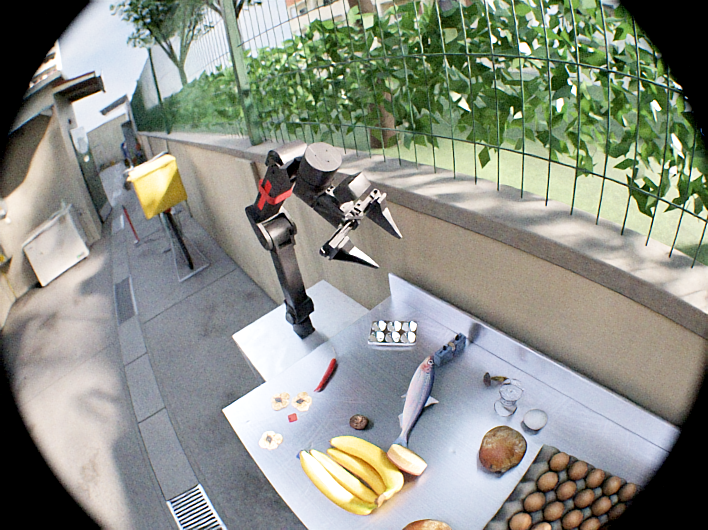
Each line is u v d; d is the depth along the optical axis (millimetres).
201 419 1644
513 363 716
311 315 1101
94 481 1179
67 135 3808
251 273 2659
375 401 720
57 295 3200
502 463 492
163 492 1216
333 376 798
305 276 1666
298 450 636
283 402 744
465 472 532
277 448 643
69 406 1677
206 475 1333
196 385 1864
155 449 1453
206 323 2359
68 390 1818
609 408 505
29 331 2586
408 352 824
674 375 379
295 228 821
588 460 457
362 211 611
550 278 590
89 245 4245
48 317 2782
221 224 2761
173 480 1289
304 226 1389
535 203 658
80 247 3825
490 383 672
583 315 551
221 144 1813
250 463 1400
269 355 978
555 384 625
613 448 450
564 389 606
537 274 613
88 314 2700
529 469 485
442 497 498
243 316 2370
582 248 503
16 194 3049
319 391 766
